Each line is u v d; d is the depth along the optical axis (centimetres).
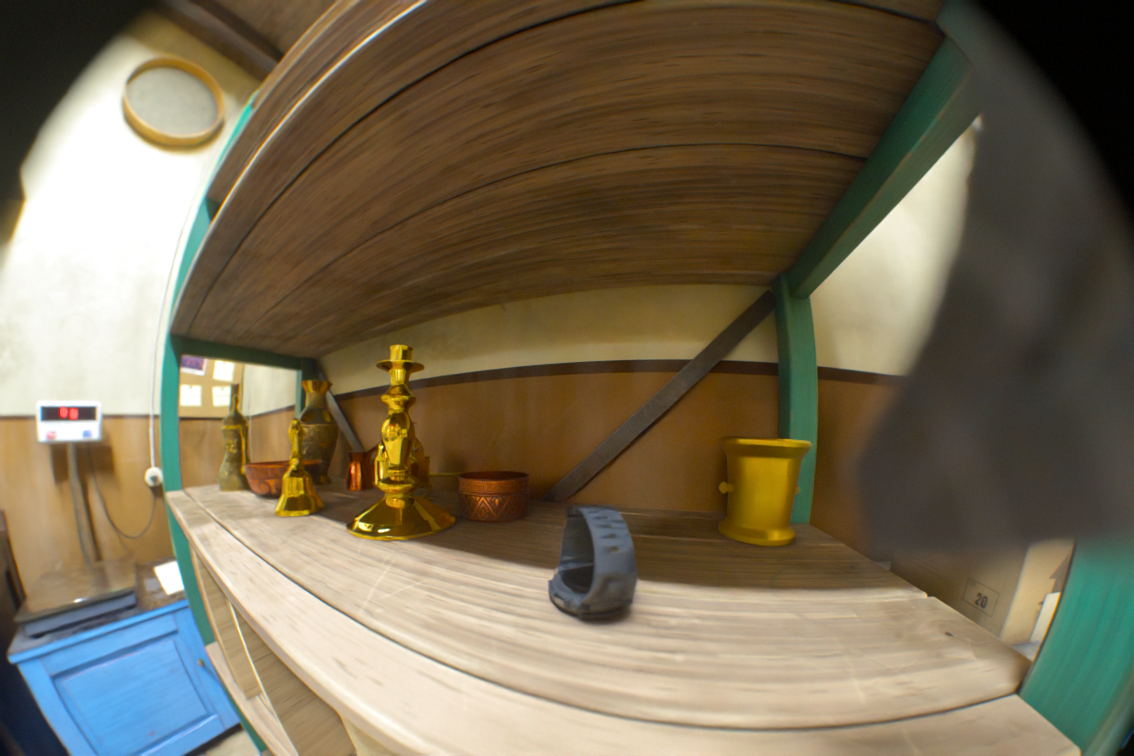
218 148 43.1
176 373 35.0
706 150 15.9
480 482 35.2
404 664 11.0
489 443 54.0
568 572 19.0
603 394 46.8
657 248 31.8
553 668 11.8
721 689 9.8
